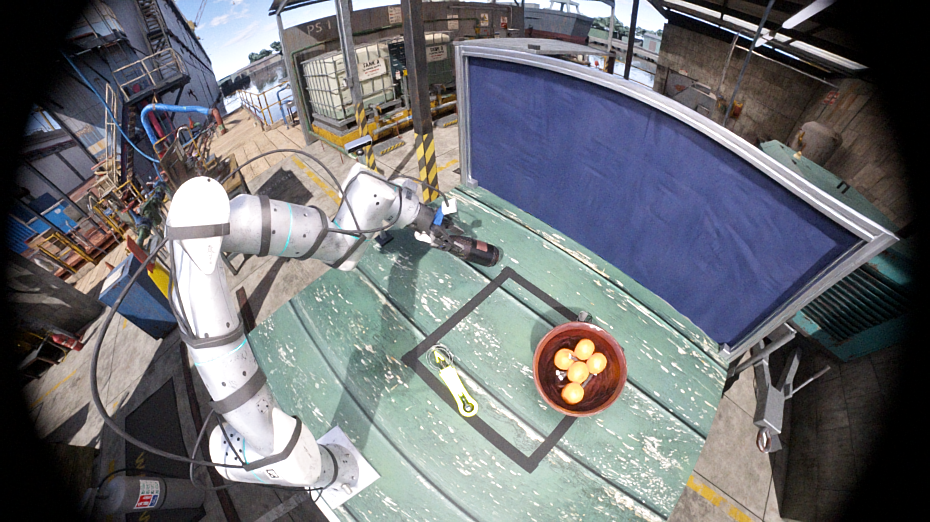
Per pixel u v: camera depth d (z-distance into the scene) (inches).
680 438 22.95
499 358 33.16
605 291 38.42
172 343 68.03
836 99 57.04
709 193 22.98
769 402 32.67
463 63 36.37
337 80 108.43
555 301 37.86
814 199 11.71
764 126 121.07
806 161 45.90
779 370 51.25
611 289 38.57
